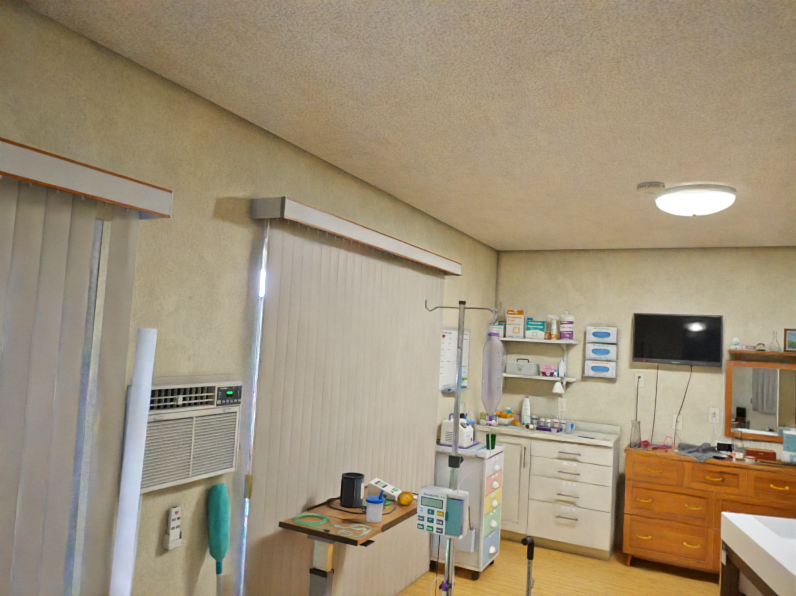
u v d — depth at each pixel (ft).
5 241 4.984
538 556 14.559
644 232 13.841
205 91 7.034
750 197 10.268
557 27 5.175
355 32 5.467
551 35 5.315
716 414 14.791
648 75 5.969
